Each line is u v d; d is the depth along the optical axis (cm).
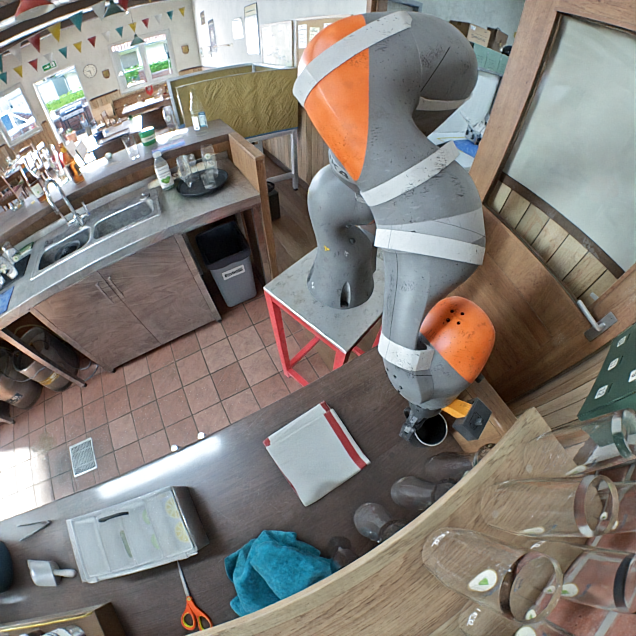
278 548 42.6
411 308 30.1
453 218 24.4
